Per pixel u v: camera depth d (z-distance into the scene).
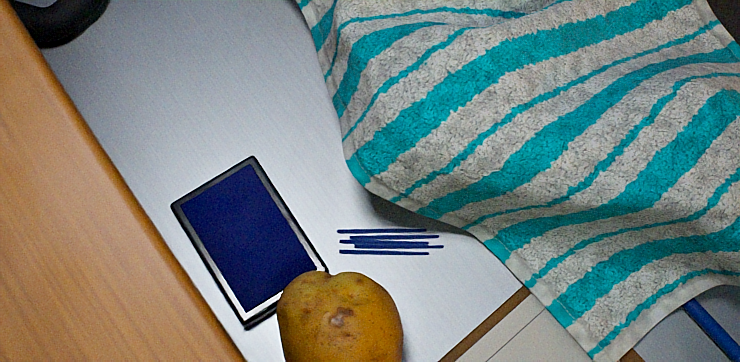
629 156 0.542
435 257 0.629
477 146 0.547
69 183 0.201
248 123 0.658
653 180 0.536
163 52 0.674
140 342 0.191
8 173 0.202
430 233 0.634
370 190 0.581
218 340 0.191
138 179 0.645
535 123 0.552
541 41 0.589
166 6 0.686
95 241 0.197
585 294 0.614
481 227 0.620
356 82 0.589
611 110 0.557
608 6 0.654
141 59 0.673
